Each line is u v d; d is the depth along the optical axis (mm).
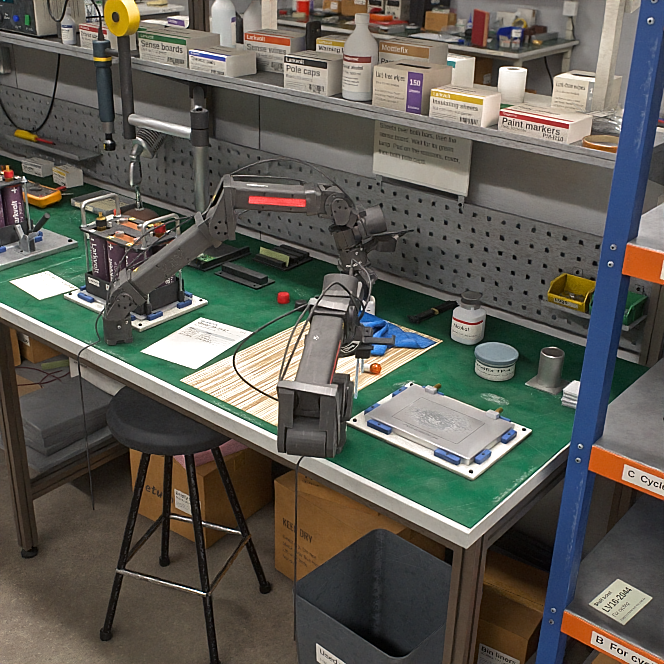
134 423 2100
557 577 1731
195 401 1849
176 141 2783
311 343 1486
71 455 2721
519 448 1719
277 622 2455
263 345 2067
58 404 2788
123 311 2014
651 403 1719
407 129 2231
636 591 1792
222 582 2588
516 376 1970
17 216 2530
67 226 2728
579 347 2101
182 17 2889
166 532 2554
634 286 1997
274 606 2508
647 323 1999
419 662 1845
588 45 6391
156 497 2770
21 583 2564
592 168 2024
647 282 1977
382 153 2301
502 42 6034
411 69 1916
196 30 2416
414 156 2243
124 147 3023
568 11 6278
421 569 2095
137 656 2336
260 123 2607
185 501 2690
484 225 2190
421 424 1744
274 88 2094
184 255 2000
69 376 3130
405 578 2138
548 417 1822
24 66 3229
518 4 6617
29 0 2618
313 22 2253
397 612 2187
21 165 3277
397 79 1918
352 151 2431
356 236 2051
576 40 6373
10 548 2695
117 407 2161
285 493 2497
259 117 2606
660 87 1350
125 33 2251
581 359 2048
